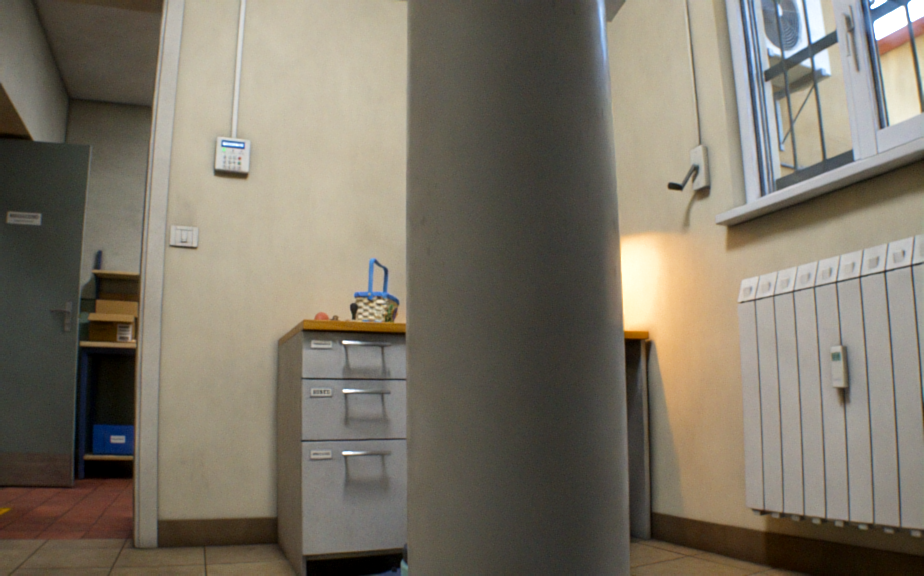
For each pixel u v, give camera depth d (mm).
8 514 2945
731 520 2228
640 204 2814
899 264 1567
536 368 388
